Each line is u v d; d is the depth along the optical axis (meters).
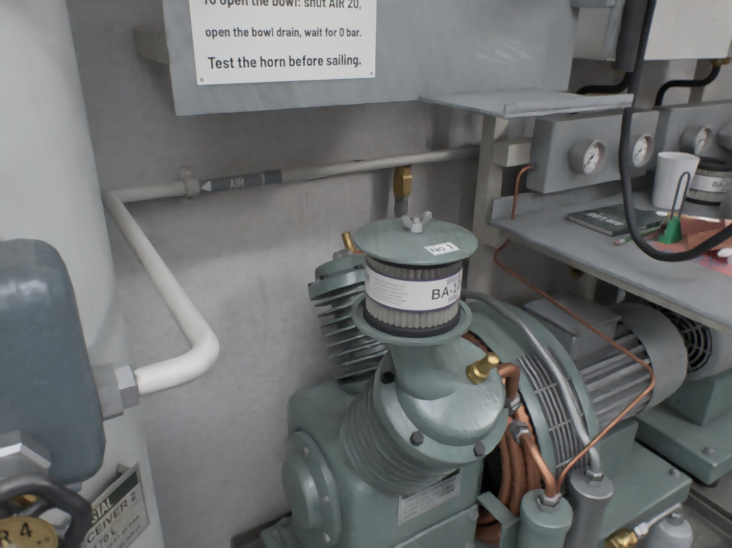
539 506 0.766
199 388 1.044
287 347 1.115
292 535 1.031
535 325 0.928
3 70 0.387
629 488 1.185
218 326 1.019
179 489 1.103
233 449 1.136
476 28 0.727
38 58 0.418
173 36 0.549
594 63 1.274
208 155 0.899
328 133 0.994
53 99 0.439
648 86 1.401
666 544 1.037
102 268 0.530
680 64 1.435
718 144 1.286
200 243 0.945
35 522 0.280
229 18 0.568
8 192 0.404
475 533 0.951
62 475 0.356
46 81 0.429
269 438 1.175
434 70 0.717
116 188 0.846
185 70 0.565
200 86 0.578
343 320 0.914
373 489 0.748
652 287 0.807
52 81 0.437
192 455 1.090
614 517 1.115
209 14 0.557
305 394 0.905
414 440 0.609
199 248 0.947
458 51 0.726
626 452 1.201
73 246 0.473
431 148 1.123
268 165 0.958
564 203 1.152
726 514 1.219
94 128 0.802
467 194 1.217
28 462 0.323
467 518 0.869
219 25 0.565
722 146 1.282
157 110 0.836
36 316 0.314
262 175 0.913
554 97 0.729
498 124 1.045
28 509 0.291
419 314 0.540
